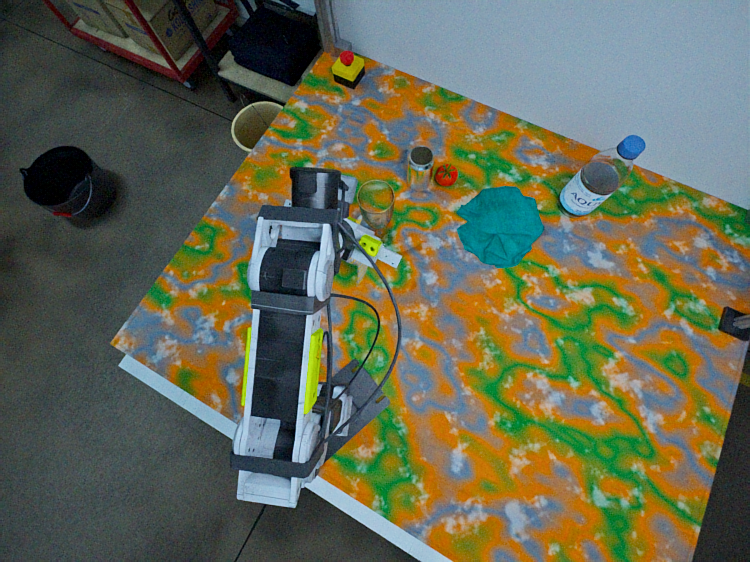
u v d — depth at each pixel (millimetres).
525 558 766
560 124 1031
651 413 838
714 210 978
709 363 866
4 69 2352
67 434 1693
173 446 1662
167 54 1951
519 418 845
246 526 1560
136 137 2164
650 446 819
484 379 872
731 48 696
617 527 776
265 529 1555
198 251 993
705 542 1489
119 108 2230
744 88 742
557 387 862
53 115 2232
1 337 1837
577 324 902
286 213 409
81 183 2078
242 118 1893
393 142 1073
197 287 963
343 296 475
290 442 465
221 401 878
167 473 1631
